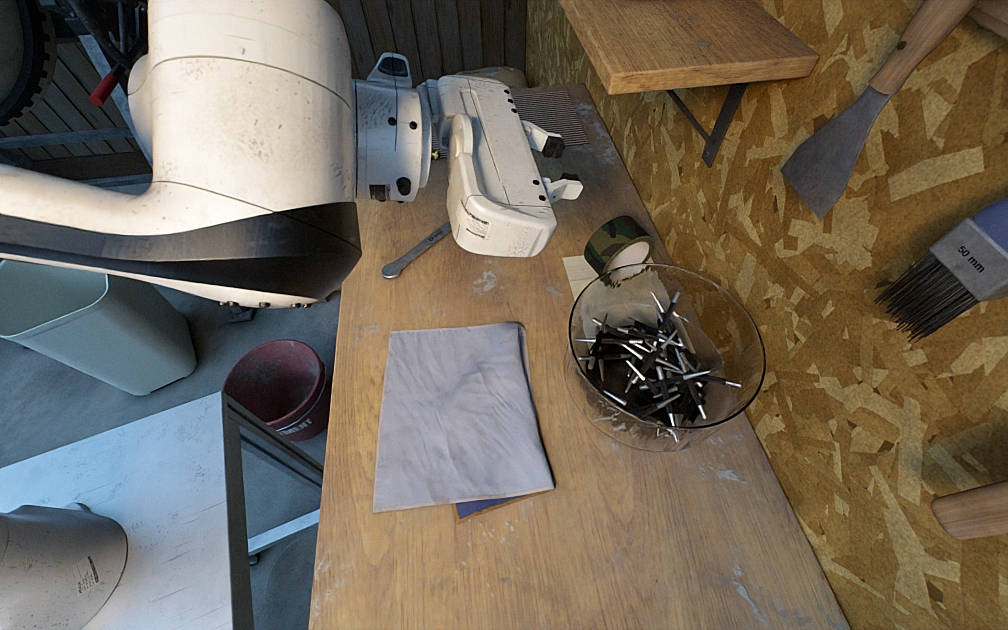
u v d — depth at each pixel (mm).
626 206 894
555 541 540
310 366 1534
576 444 610
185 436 641
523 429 607
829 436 487
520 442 599
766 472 584
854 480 460
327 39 220
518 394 640
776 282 540
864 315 423
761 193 547
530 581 516
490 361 673
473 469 586
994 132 303
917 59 308
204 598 524
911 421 390
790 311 523
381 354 699
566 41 1318
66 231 169
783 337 540
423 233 857
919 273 341
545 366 682
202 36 190
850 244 429
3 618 438
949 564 372
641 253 760
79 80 1952
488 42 2070
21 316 1310
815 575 515
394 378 670
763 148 533
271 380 1527
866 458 442
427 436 614
